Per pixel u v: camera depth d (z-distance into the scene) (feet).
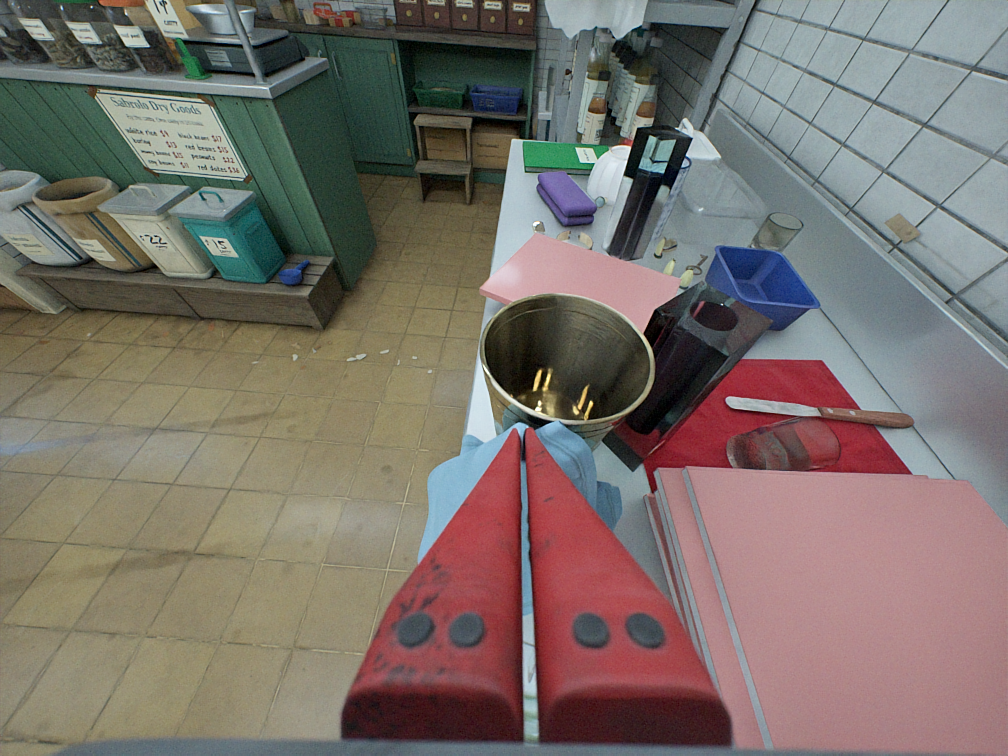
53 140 4.174
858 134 1.554
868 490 0.826
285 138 3.991
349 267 5.708
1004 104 1.084
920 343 1.172
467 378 4.764
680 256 1.789
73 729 2.531
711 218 2.074
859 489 0.827
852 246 1.438
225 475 3.759
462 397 4.560
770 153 1.986
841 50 1.674
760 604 0.667
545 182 2.037
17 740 2.484
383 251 6.609
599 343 0.754
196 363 4.702
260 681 2.741
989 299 1.083
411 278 6.120
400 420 4.296
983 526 0.785
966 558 0.739
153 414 4.183
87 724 2.550
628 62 3.507
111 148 4.206
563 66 4.470
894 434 1.154
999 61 1.104
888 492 0.826
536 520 0.228
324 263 5.080
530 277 1.455
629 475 1.017
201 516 3.486
